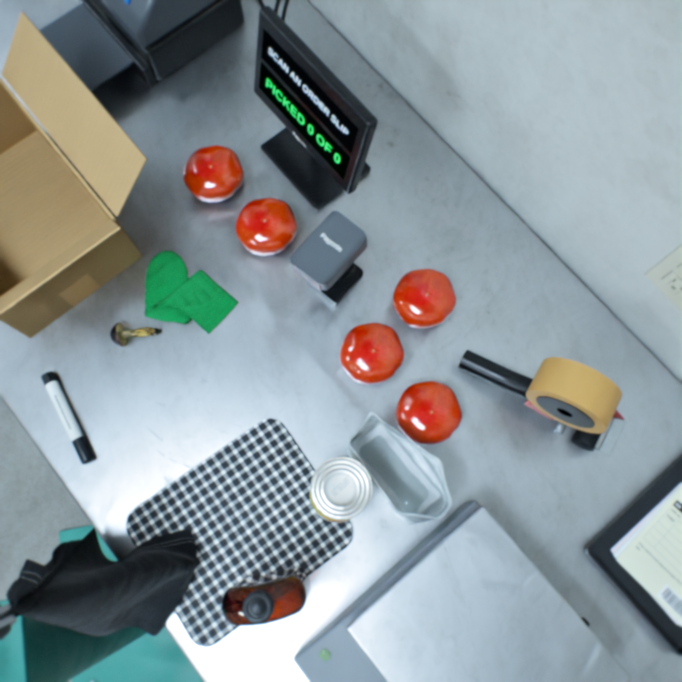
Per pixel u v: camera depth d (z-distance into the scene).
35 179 1.043
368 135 0.839
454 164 1.056
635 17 0.639
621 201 0.828
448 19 0.871
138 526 0.912
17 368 0.970
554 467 0.937
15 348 0.978
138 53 1.053
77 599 0.665
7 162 1.050
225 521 0.914
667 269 0.832
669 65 0.643
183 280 1.003
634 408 0.958
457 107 0.988
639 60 0.667
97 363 0.972
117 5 0.986
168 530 0.911
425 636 0.778
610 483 0.931
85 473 0.933
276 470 0.932
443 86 0.982
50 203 1.032
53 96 0.895
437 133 1.086
